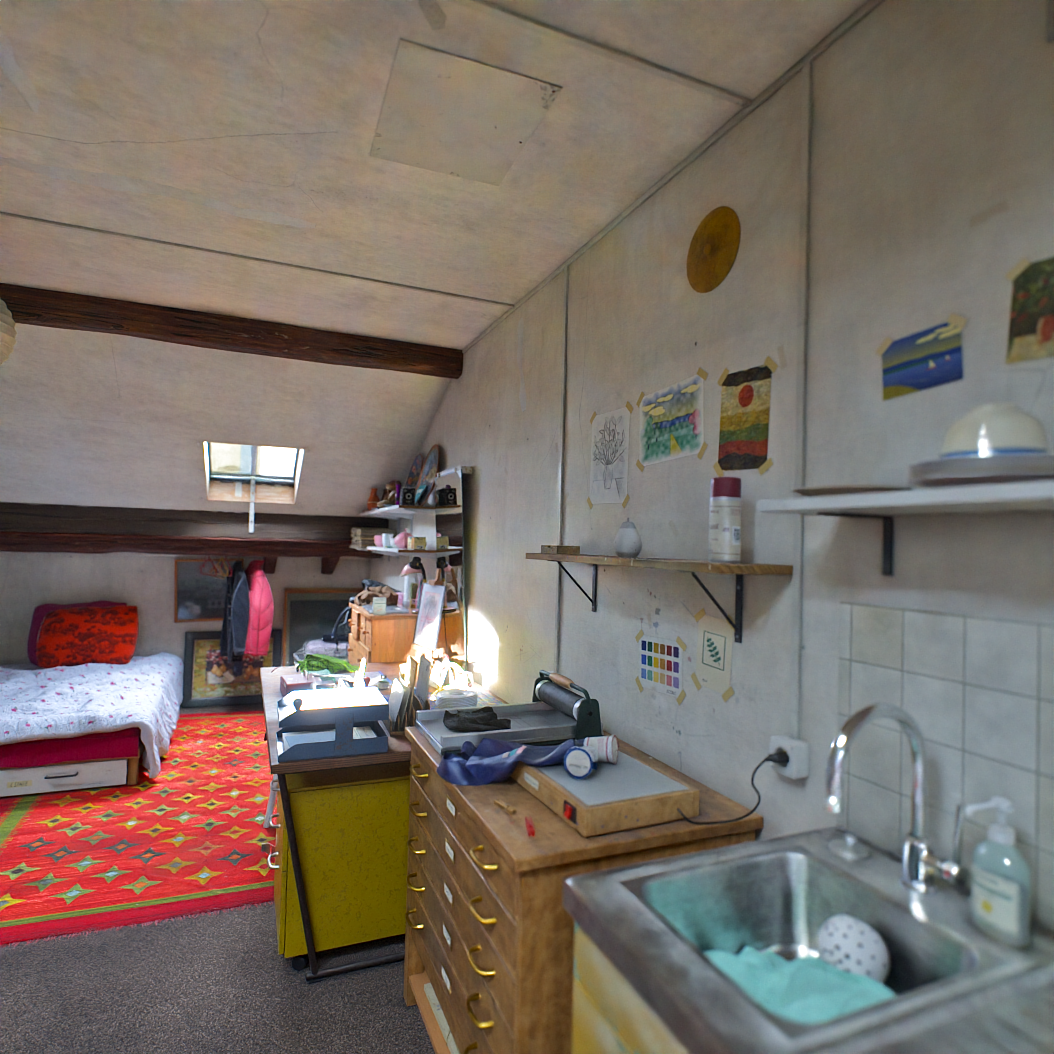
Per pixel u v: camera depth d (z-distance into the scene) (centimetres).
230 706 550.8
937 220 113.7
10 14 136.5
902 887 104.4
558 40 139.4
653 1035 84.7
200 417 388.2
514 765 157.0
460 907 156.7
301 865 214.6
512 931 127.3
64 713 370.5
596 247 227.2
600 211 210.1
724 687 159.4
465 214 214.4
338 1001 203.0
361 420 413.3
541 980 125.6
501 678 296.1
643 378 197.2
